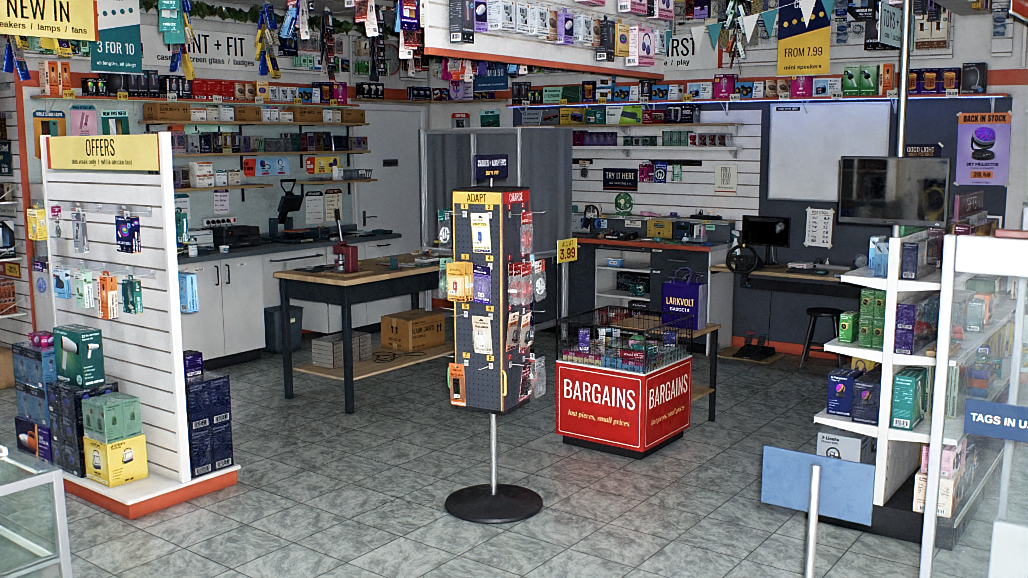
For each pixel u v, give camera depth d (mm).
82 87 6710
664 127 8276
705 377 7076
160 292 4509
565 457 5297
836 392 4319
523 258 4421
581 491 4779
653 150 8368
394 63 9364
